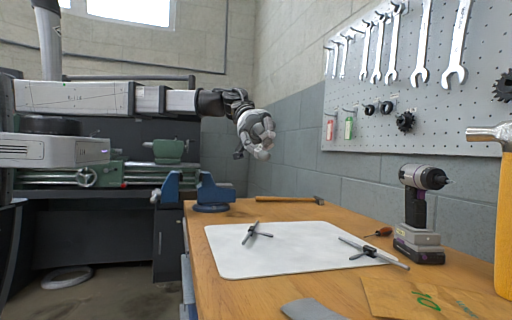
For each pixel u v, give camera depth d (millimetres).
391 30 1012
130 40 2561
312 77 1633
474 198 732
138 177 2173
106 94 763
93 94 770
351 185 1240
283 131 2044
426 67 864
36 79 2360
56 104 790
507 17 680
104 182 2046
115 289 2075
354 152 1227
